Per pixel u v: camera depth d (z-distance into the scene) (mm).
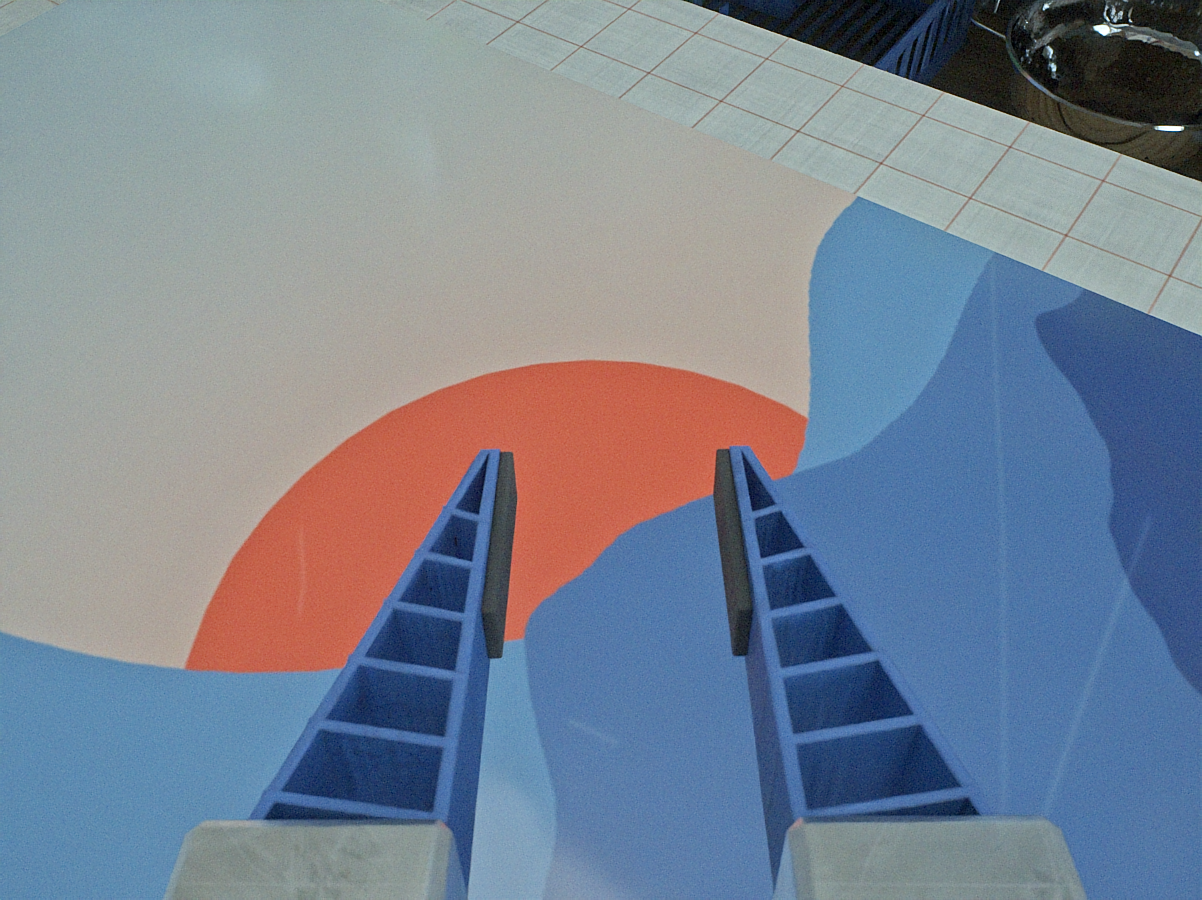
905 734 110
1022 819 97
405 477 397
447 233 482
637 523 380
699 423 407
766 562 130
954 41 1082
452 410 417
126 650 357
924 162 501
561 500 388
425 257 473
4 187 517
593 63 563
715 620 355
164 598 369
